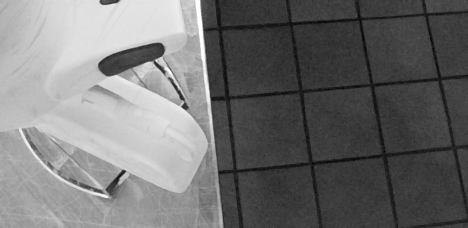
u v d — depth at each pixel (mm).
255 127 1493
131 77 561
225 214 1423
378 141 1521
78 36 304
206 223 531
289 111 1515
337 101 1539
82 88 324
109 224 521
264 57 1549
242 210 1431
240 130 1486
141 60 330
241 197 1439
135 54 321
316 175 1476
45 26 277
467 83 1597
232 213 1425
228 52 1541
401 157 1516
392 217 1469
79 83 317
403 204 1482
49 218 517
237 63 1535
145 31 316
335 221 1450
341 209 1460
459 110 1572
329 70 1560
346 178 1483
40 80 293
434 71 1595
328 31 1591
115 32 310
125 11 316
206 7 1569
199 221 531
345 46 1585
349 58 1576
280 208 1443
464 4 1664
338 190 1472
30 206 517
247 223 1424
